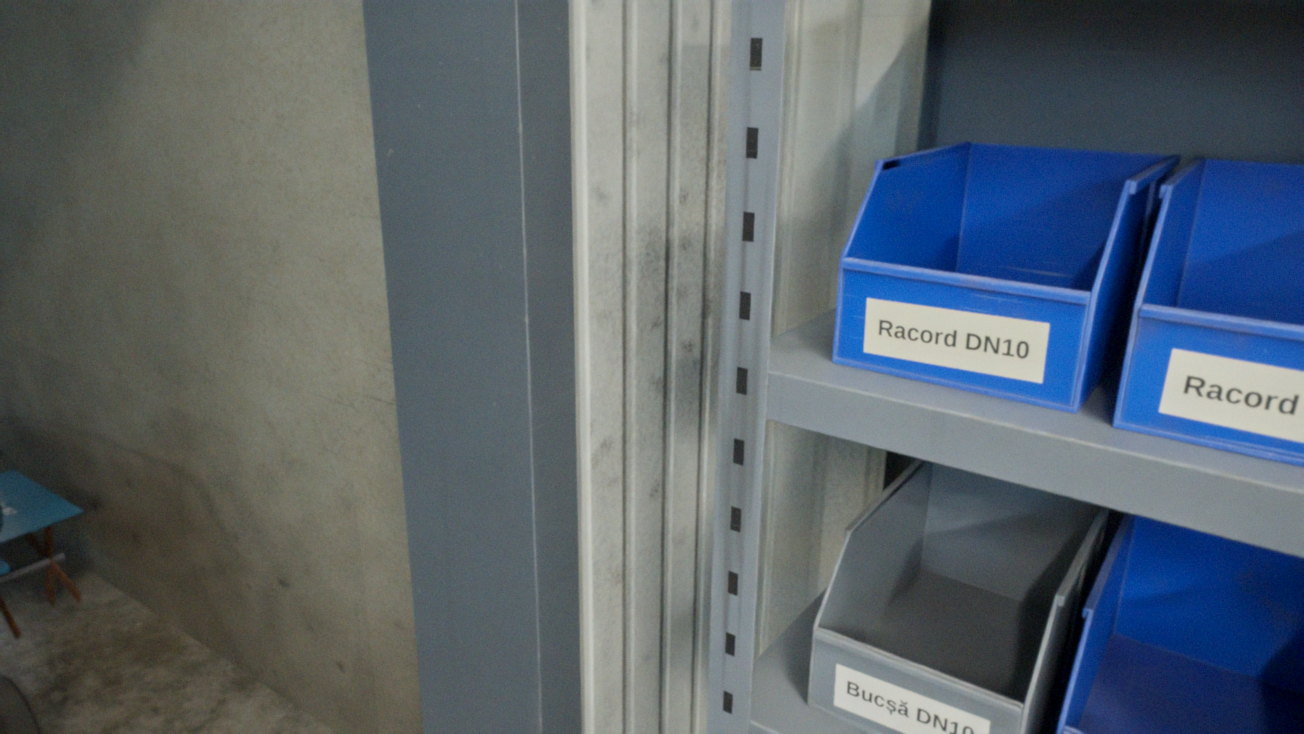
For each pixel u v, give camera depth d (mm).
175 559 2092
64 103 1844
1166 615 741
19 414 2423
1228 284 654
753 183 553
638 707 929
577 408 750
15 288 2225
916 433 536
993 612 797
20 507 2022
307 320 1546
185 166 1643
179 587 2119
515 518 738
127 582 2290
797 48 926
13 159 2047
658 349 832
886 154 901
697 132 815
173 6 1538
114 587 2341
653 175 774
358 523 1615
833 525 1046
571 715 824
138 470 2085
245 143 1519
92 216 1898
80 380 2143
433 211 701
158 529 2104
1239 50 687
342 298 1474
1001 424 505
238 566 1921
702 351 897
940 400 537
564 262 695
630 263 771
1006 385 537
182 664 2054
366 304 1442
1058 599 604
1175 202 526
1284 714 678
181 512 2012
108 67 1710
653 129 761
